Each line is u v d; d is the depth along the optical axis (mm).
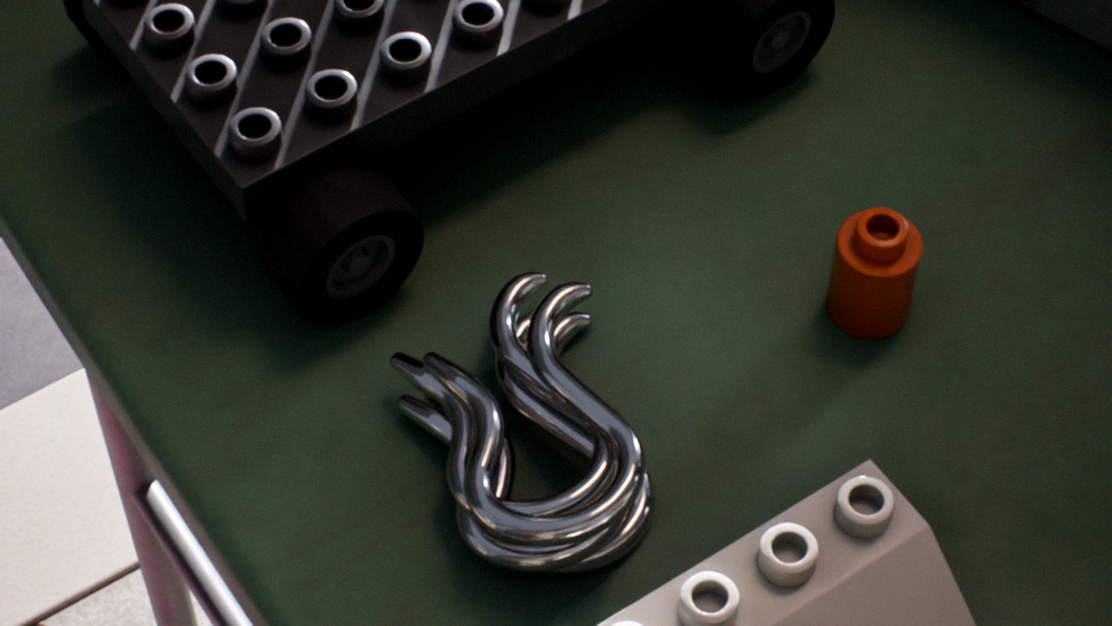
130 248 421
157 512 1010
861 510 363
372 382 402
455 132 438
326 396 400
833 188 430
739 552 359
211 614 982
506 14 414
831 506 364
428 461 392
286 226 393
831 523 362
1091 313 412
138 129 439
